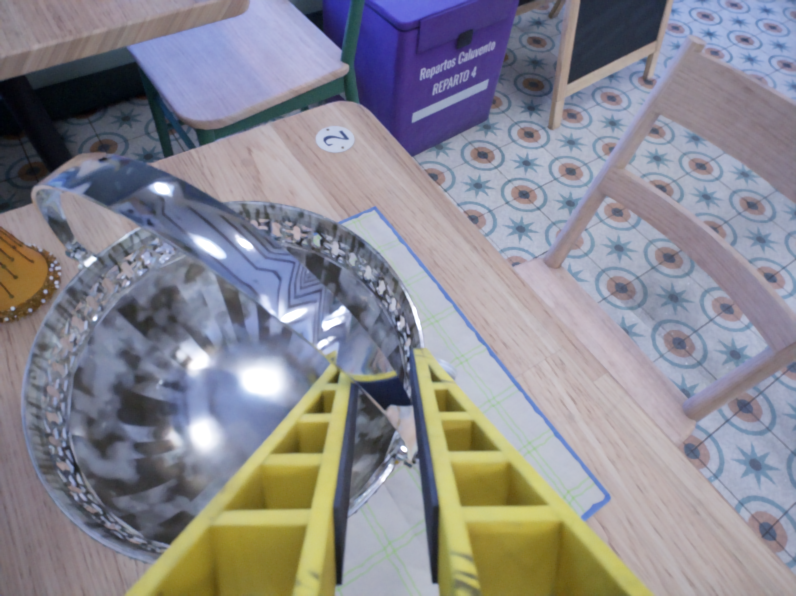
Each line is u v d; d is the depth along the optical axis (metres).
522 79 1.920
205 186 0.521
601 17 1.608
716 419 1.234
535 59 1.995
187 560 0.068
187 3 0.697
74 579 0.332
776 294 0.615
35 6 0.671
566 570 0.074
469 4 1.327
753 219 1.603
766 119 0.575
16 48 0.622
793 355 0.602
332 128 0.578
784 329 0.602
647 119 0.661
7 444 0.374
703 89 0.607
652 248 1.512
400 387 0.127
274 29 1.186
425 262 0.487
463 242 0.503
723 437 1.211
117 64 1.632
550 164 1.679
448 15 1.308
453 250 0.497
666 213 0.692
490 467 0.089
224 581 0.076
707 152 1.761
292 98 1.117
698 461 1.176
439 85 1.488
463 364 0.431
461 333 0.447
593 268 1.459
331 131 0.576
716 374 1.300
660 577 0.354
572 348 0.447
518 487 0.086
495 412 0.410
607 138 1.768
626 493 0.383
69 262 0.462
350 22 1.069
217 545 0.074
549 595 0.078
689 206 1.616
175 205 0.108
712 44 2.133
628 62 1.819
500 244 1.484
